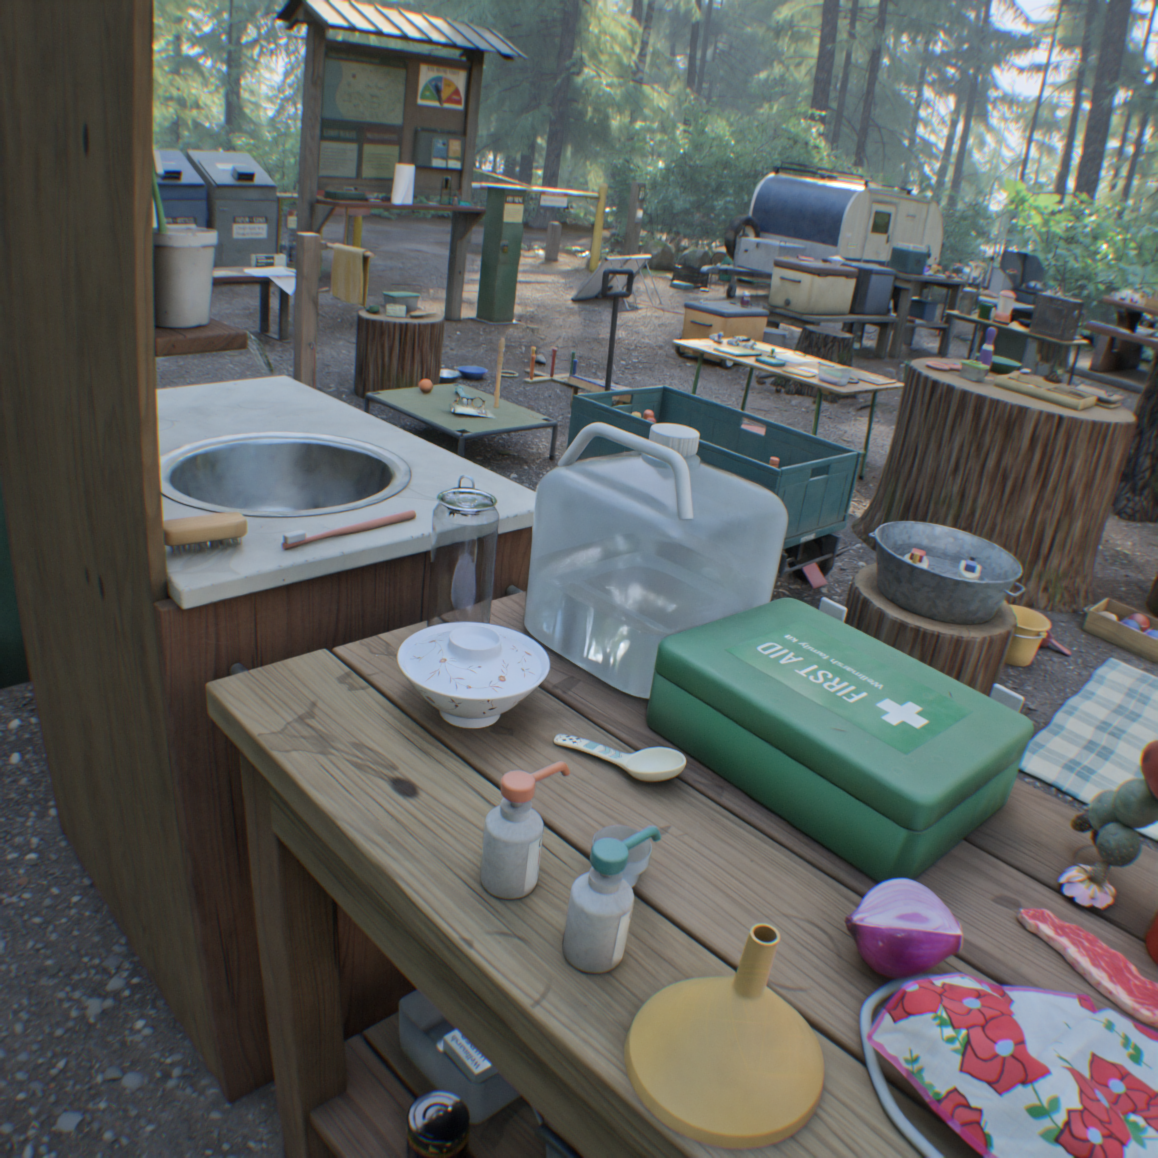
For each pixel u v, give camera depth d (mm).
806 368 4360
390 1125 1087
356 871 718
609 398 3419
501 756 832
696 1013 533
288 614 1040
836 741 743
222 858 1100
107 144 795
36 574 1357
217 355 5554
